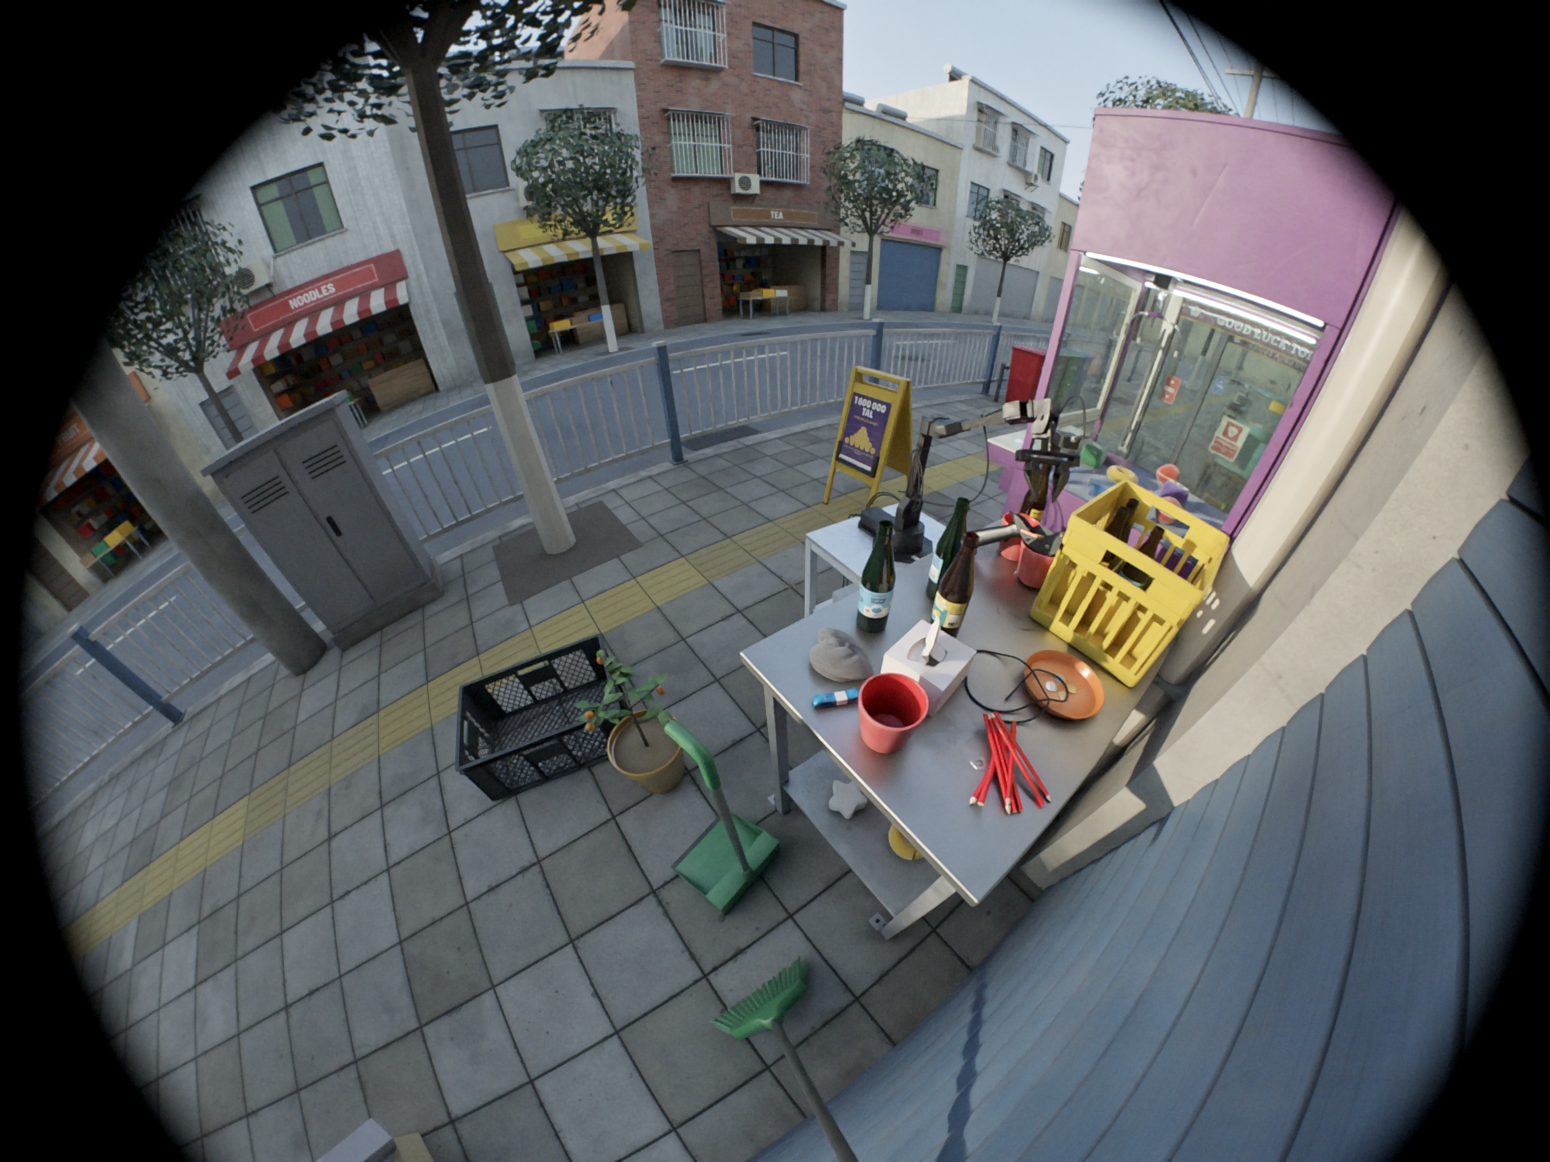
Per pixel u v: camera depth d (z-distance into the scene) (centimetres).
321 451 136.0
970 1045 59.4
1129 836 82.6
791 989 91.7
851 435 233.1
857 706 75.2
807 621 89.2
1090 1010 40.6
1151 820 75.9
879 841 111.1
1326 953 16.7
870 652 83.4
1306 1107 10.4
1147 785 74.1
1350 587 33.0
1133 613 76.8
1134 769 83.2
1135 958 41.5
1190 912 38.6
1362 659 33.1
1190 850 50.7
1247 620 68.7
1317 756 33.9
